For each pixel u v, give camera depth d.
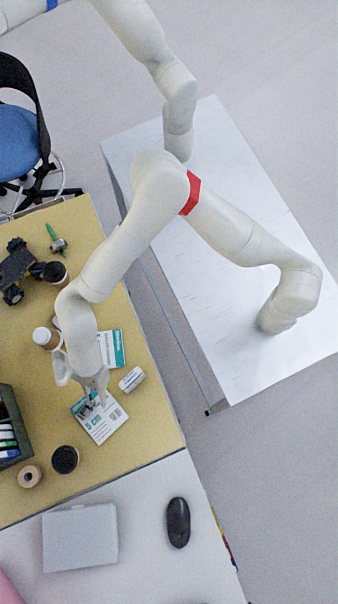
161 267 1.250
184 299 1.217
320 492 1.882
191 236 1.279
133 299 2.180
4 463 0.983
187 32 2.741
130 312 1.220
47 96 2.600
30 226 1.312
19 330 1.209
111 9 0.823
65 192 2.265
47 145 1.826
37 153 1.793
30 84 1.661
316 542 1.821
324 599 1.756
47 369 1.173
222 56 2.673
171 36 2.733
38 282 1.254
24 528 1.054
